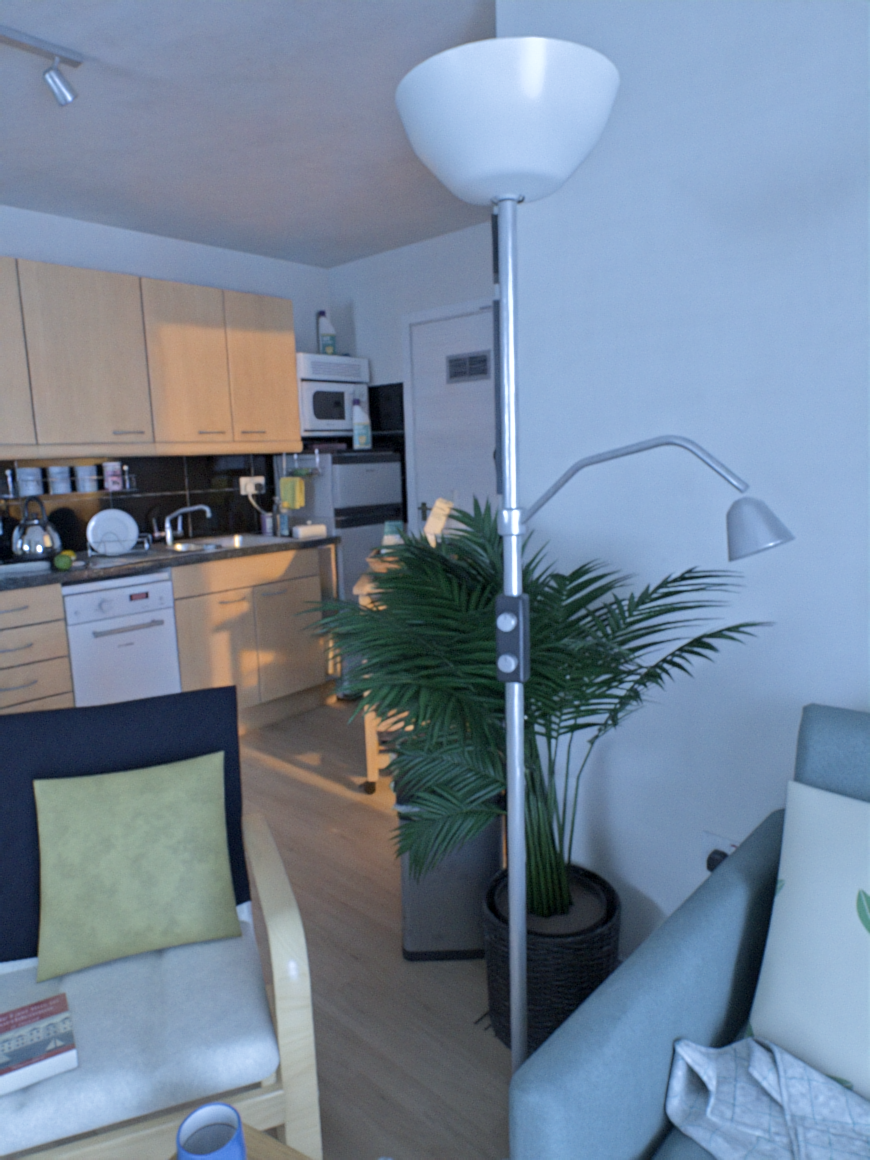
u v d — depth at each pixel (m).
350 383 4.343
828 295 1.328
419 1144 1.456
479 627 1.528
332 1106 1.547
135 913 1.463
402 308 4.055
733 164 1.406
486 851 1.932
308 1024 1.196
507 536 1.067
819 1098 0.982
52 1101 1.096
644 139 1.514
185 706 1.730
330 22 1.903
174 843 1.525
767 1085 1.003
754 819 1.553
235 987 1.348
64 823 1.502
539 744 1.911
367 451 4.048
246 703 3.565
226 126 2.479
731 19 1.374
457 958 1.975
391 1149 1.448
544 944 1.575
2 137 2.509
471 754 1.782
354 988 1.887
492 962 1.688
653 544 1.622
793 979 1.070
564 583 1.379
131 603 3.110
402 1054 1.676
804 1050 1.037
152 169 2.825
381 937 2.083
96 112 2.351
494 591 1.541
